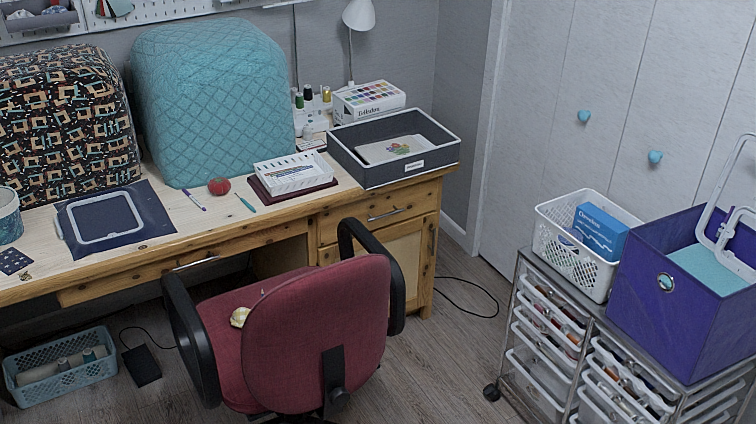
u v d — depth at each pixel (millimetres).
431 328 2737
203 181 2153
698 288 1549
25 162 1961
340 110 2414
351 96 2394
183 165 2096
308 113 2482
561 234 1927
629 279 1736
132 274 1949
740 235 1742
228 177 2193
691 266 1751
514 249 2851
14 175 1961
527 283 2109
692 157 1965
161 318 2756
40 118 1929
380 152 2286
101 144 2043
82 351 2538
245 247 2102
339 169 2258
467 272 3023
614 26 2082
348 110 2361
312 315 1576
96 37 2224
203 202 2088
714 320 1537
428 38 2888
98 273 1846
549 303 2037
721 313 1534
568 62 2291
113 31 2241
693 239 1867
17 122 1903
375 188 2191
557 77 2356
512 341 2687
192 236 1949
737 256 1764
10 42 2087
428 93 3041
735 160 1715
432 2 2806
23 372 2451
